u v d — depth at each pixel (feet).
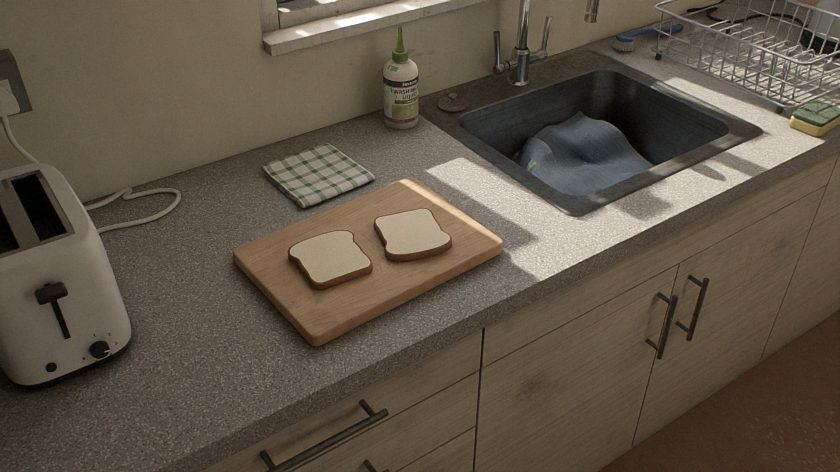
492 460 4.833
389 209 4.252
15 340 3.099
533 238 4.160
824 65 5.389
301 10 4.740
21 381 3.234
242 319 3.645
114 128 4.325
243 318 3.651
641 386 5.605
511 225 4.256
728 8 6.908
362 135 5.061
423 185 4.448
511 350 4.299
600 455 5.811
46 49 3.911
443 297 3.773
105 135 4.315
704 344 5.899
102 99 4.204
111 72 4.158
